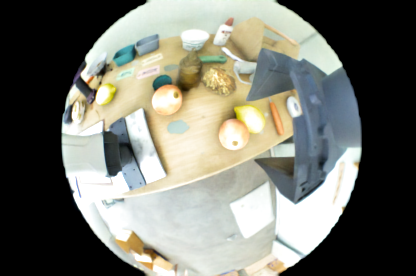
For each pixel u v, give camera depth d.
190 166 0.300
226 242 1.040
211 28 0.360
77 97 0.148
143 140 0.254
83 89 0.115
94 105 0.212
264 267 1.170
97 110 0.219
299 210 0.805
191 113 0.314
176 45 0.321
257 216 1.180
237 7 0.185
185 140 0.303
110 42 0.135
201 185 1.060
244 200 1.143
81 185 0.142
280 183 0.070
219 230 1.044
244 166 1.192
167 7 0.129
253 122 0.287
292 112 0.397
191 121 0.312
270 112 0.389
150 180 0.248
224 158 0.325
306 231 0.538
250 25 0.230
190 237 0.942
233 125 0.263
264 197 1.220
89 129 0.198
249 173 1.201
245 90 0.368
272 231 1.262
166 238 0.857
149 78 0.287
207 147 0.316
